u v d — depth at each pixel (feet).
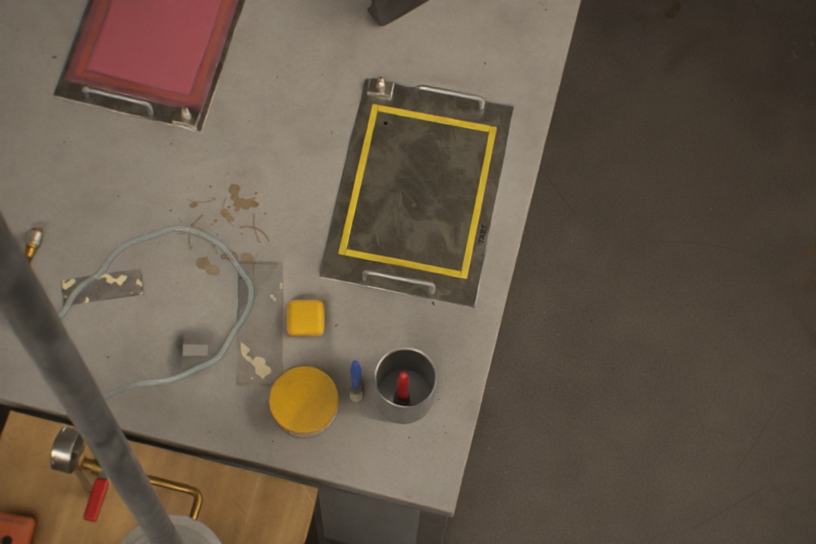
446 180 9.398
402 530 10.917
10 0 9.758
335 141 9.483
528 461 11.855
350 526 10.918
